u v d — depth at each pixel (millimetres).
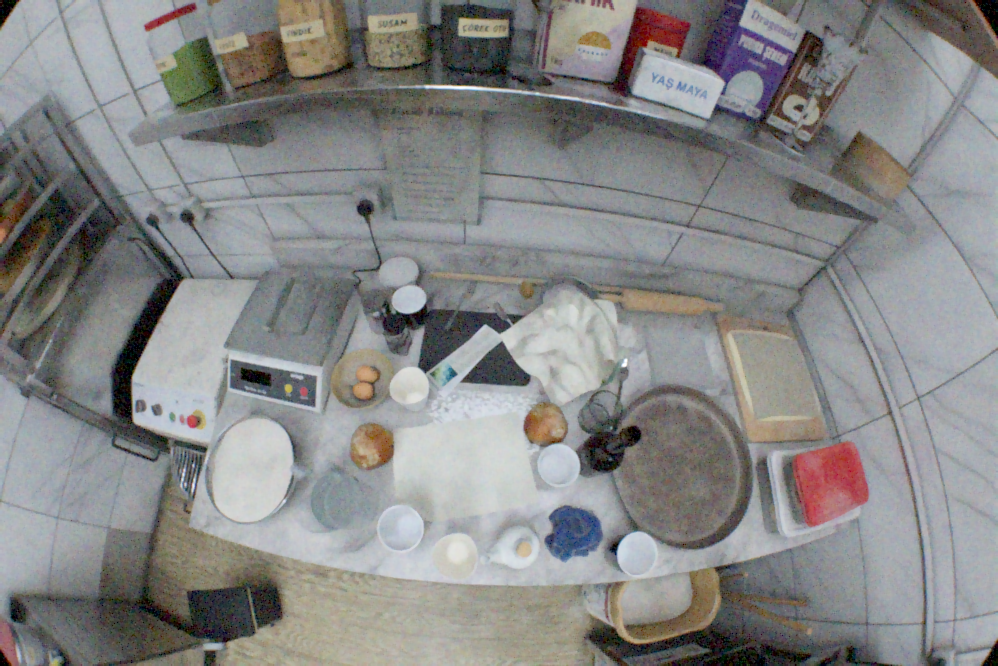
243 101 323
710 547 581
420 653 1080
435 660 1070
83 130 448
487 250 899
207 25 368
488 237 888
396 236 891
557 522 632
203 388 743
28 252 416
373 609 1160
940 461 393
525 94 340
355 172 711
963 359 365
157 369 751
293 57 328
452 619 1172
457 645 1113
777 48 304
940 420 415
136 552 987
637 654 987
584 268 914
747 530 630
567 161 679
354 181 733
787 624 562
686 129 352
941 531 334
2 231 287
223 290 916
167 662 606
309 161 676
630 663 924
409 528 607
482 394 779
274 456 590
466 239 897
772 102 381
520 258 895
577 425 755
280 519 588
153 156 587
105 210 698
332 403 736
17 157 269
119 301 711
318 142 636
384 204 791
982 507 237
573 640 1144
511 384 794
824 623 582
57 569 515
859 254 699
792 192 650
